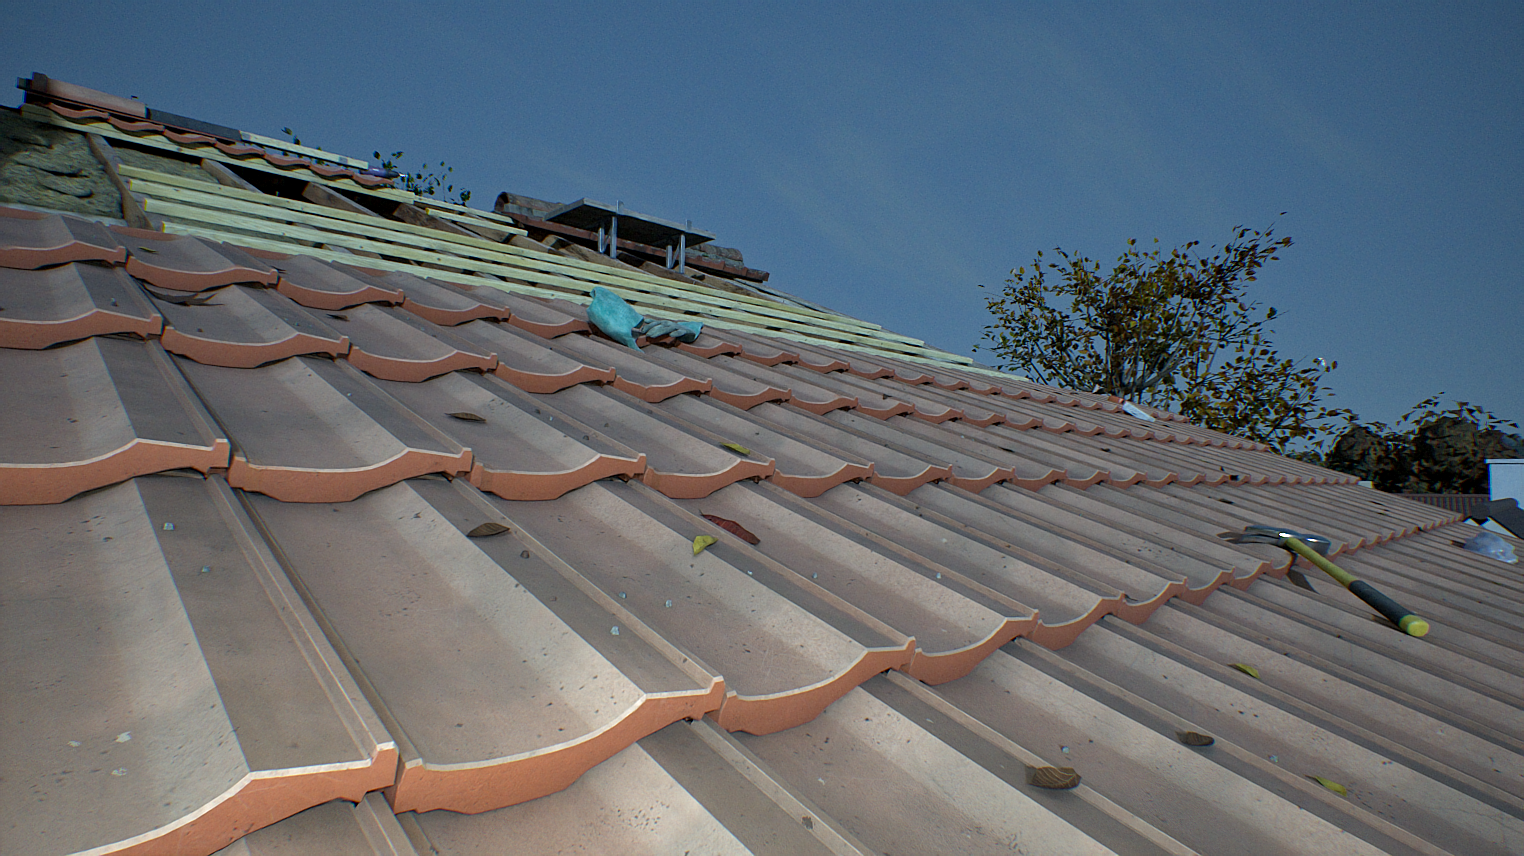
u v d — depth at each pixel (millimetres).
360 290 1360
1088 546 1105
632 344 1631
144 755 345
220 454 621
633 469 888
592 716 457
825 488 1109
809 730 566
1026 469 1546
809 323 4094
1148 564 1073
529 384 1195
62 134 3161
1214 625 977
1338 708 840
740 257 6301
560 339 1622
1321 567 1342
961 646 699
